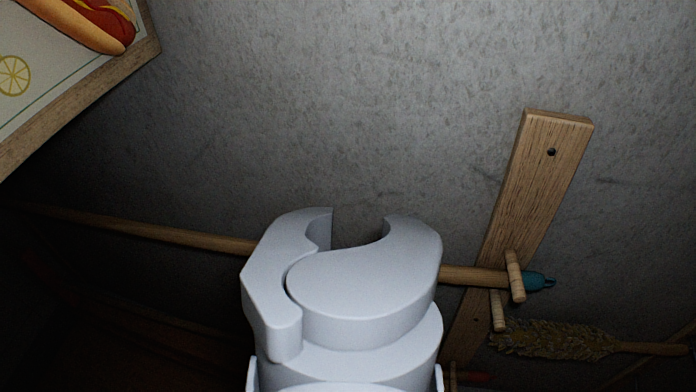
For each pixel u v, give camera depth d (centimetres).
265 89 30.7
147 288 79.4
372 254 12.9
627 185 27.8
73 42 19.8
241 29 26.9
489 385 70.5
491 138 28.7
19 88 16.6
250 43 27.7
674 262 32.6
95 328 95.8
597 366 54.8
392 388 8.0
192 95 33.0
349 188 37.1
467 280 36.9
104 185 50.0
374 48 25.8
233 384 85.3
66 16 16.7
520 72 24.0
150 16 26.7
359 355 9.5
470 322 48.2
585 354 40.5
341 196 38.2
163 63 30.9
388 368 9.0
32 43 16.7
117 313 87.7
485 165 30.8
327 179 36.9
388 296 10.3
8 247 73.0
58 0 15.6
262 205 42.8
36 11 15.2
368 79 27.8
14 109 16.5
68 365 85.7
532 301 44.0
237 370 77.3
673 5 17.0
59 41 18.7
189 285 68.7
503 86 25.2
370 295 10.3
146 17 26.2
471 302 44.3
